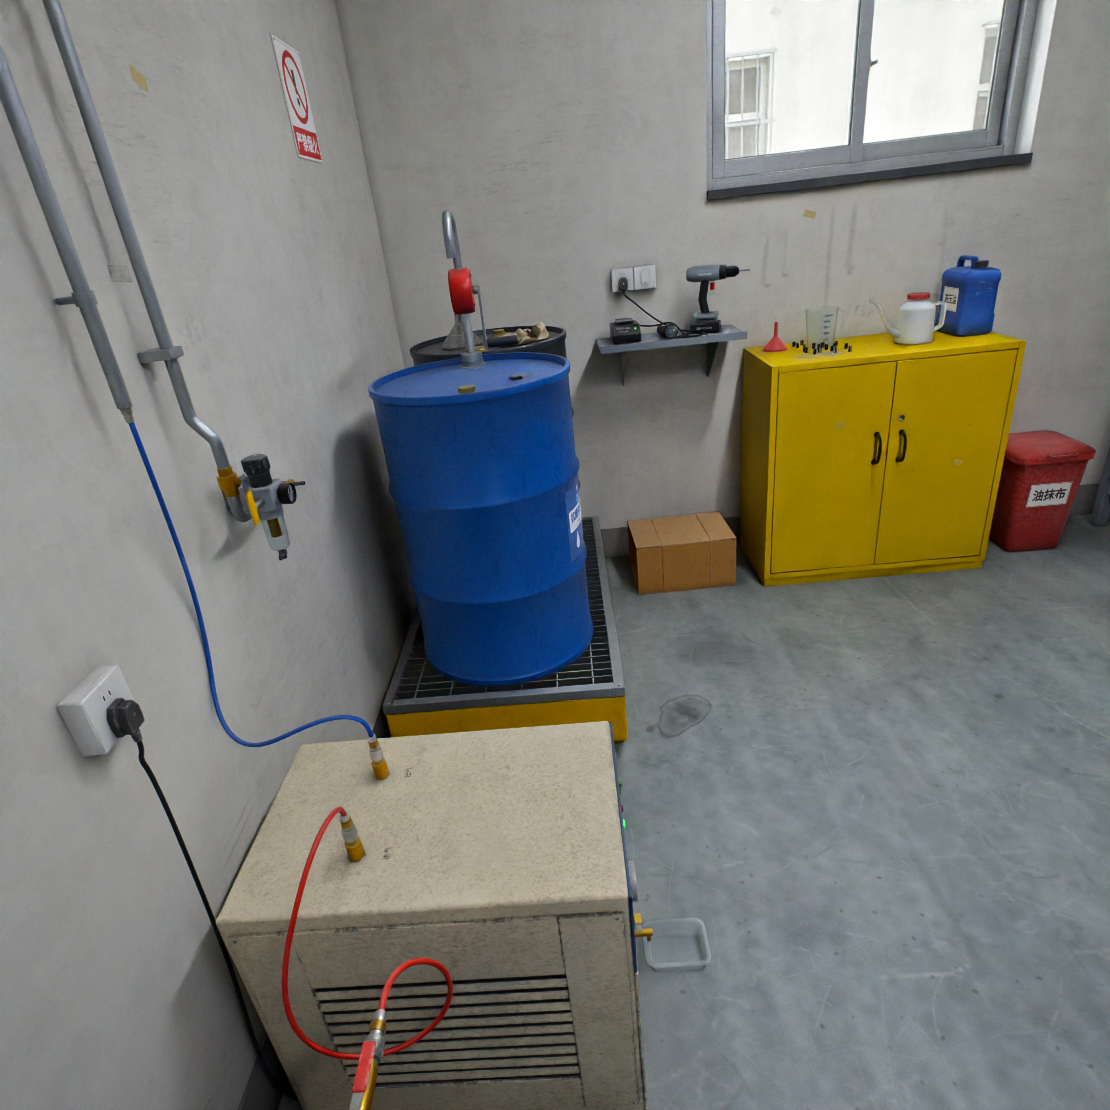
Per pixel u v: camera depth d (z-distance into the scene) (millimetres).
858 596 2769
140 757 960
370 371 2417
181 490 1198
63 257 907
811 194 2642
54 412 919
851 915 1560
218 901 1197
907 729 2070
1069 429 3030
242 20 1621
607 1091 1196
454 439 1753
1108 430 3031
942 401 2560
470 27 2426
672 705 2283
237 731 1311
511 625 1996
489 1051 1151
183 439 1218
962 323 2606
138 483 1082
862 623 2596
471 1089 1197
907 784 1881
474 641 2026
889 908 1565
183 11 1352
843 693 2248
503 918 1010
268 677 1455
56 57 984
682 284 2787
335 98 2296
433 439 1765
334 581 1888
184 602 1176
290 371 1717
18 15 919
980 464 2664
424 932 1018
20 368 868
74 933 873
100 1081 894
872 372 2516
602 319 2849
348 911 1014
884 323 2599
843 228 2692
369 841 1128
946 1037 1319
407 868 1072
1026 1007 1351
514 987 1074
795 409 2578
